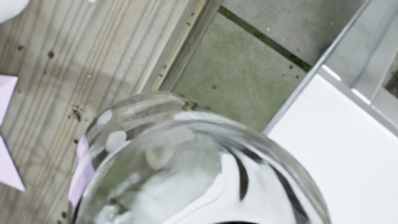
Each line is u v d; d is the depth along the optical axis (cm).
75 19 50.9
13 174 58.9
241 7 139.9
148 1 48.0
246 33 141.6
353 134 45.3
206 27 108.0
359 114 44.6
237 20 141.6
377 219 47.0
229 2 140.5
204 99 151.4
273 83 143.5
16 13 52.0
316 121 46.0
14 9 50.6
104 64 51.4
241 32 141.9
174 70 112.8
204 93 150.8
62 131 55.4
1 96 55.7
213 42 145.3
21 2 50.8
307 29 136.3
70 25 51.2
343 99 44.7
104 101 52.7
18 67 54.7
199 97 151.7
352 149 45.8
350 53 49.5
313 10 134.3
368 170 45.9
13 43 54.0
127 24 49.3
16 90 55.7
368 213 47.1
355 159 46.0
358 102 45.1
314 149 46.9
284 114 46.8
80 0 50.1
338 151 46.2
